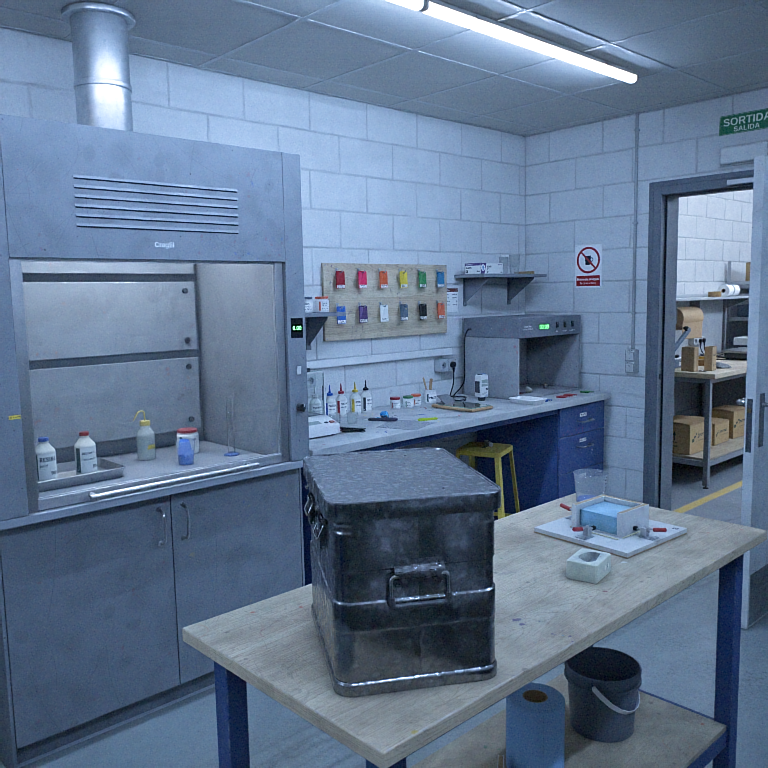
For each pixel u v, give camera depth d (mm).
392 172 4378
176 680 2850
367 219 4270
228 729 1584
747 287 7911
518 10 2866
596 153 4816
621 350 4819
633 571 1861
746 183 4151
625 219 4714
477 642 1345
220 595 2955
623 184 4701
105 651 2650
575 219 4972
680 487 5935
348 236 4185
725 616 2175
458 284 4837
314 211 4013
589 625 1567
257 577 3068
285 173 2946
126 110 2837
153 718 2820
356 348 4284
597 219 4855
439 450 1672
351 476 1450
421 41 3207
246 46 3212
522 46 3299
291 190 2971
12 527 2351
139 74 3312
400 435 3553
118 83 2795
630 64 3596
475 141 4843
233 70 3561
